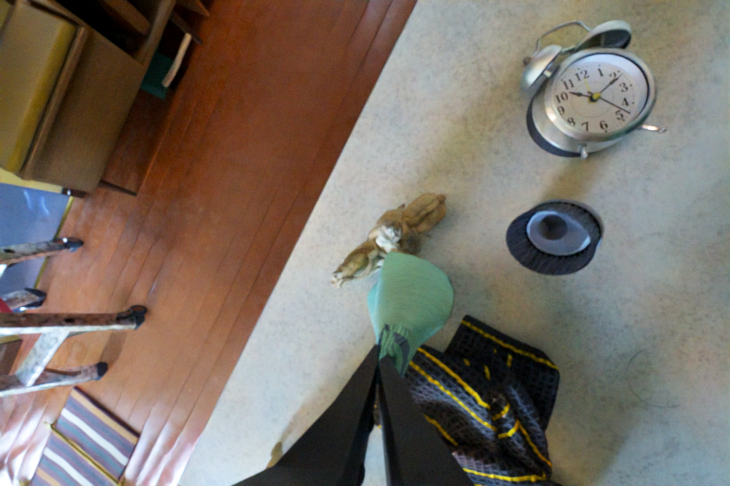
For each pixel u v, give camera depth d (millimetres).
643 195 280
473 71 312
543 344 296
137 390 1324
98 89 984
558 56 296
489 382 266
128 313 1227
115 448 1333
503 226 305
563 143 267
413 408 71
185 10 1294
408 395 76
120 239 1351
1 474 1483
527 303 300
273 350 355
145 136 1329
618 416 283
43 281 1441
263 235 1207
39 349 1063
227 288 1238
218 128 1254
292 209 1183
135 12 992
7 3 927
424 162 322
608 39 269
